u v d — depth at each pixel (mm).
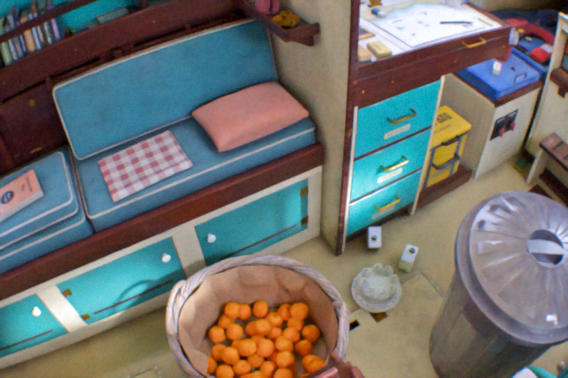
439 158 1764
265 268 1396
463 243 1050
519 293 888
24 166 1358
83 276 1279
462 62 1347
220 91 1456
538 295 869
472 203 1854
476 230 1043
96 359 1416
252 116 1323
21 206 1115
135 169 1299
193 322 1332
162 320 1538
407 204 1747
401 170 1562
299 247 1747
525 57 1849
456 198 1882
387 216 1725
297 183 1509
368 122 1301
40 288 1213
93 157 1361
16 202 1106
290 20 1203
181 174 1283
